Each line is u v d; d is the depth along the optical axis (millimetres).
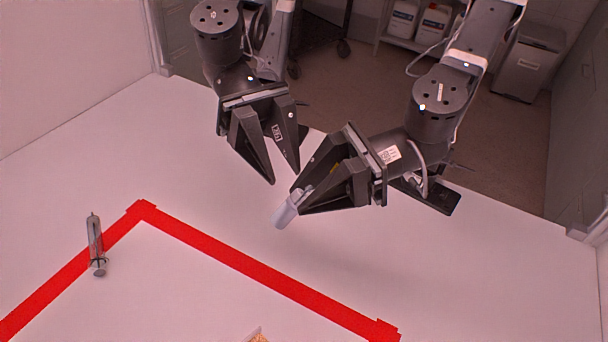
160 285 653
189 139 925
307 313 644
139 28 1016
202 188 818
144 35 1040
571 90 2235
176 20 1672
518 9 606
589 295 725
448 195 863
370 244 758
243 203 800
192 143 916
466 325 657
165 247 707
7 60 754
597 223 780
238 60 549
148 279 659
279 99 520
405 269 725
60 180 795
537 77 2584
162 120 966
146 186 806
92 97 967
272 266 701
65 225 719
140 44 1040
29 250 675
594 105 1774
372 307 663
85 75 924
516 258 770
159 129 940
